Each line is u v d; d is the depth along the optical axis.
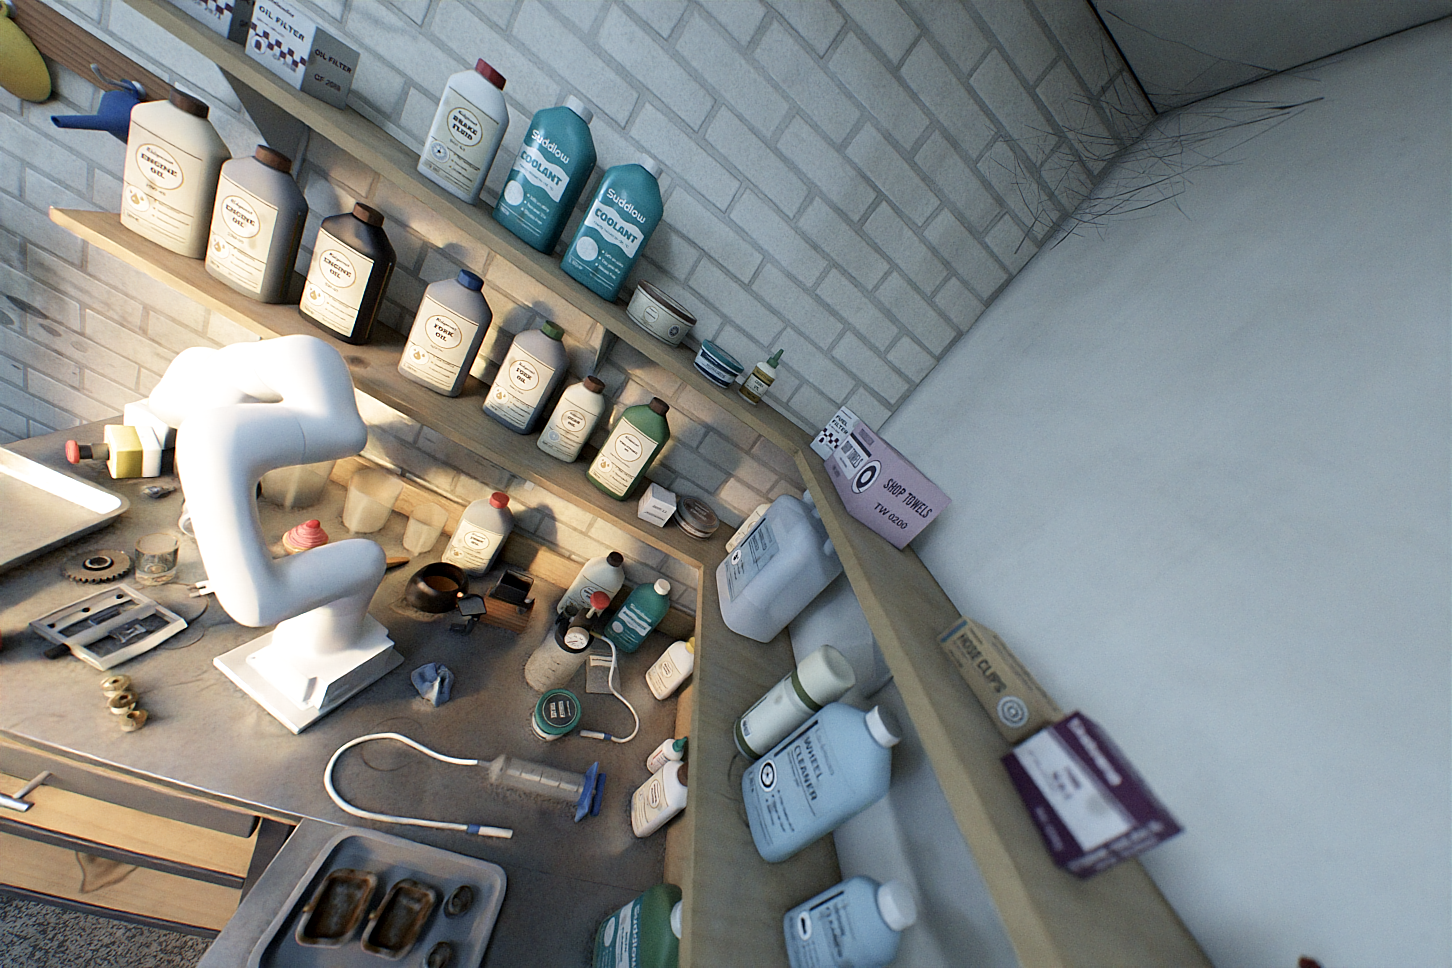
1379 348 0.341
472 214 0.591
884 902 0.357
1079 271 0.712
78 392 0.826
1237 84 0.609
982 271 0.853
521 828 0.668
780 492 1.070
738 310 0.856
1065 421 0.584
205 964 0.397
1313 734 0.273
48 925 0.705
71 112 0.618
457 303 0.680
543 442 0.815
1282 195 0.477
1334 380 0.358
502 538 0.939
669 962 0.506
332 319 0.670
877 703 0.601
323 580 0.514
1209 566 0.371
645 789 0.784
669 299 0.761
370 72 0.639
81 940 0.718
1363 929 0.218
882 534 0.622
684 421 0.962
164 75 0.612
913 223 0.805
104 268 0.726
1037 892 0.207
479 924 0.548
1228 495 0.385
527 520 1.053
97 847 0.581
